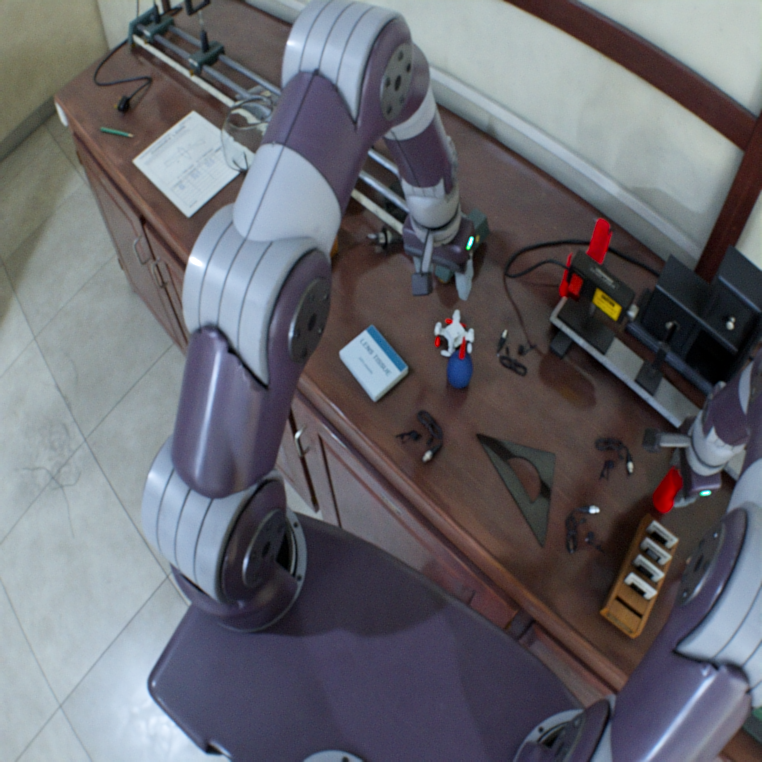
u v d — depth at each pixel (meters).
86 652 1.431
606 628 0.770
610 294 0.892
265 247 0.358
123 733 1.323
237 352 0.366
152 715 1.368
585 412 0.952
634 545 0.804
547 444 0.921
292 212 0.366
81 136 1.465
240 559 0.388
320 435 1.110
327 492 1.355
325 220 0.384
